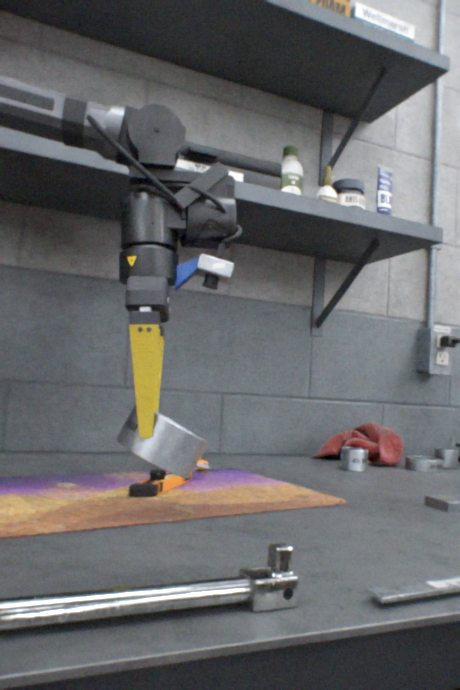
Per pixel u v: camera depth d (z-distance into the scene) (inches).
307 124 46.97
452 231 53.24
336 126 48.19
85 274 38.90
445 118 53.46
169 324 41.26
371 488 30.27
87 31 38.85
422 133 52.19
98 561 15.39
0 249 36.70
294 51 39.58
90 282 39.02
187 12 36.16
